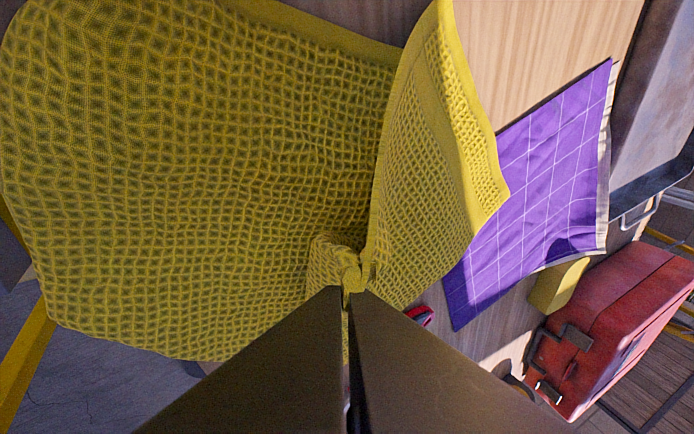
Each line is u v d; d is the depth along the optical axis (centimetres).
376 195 10.7
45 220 12.5
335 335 5.6
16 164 11.0
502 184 26.5
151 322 16.2
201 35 11.7
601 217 35.8
